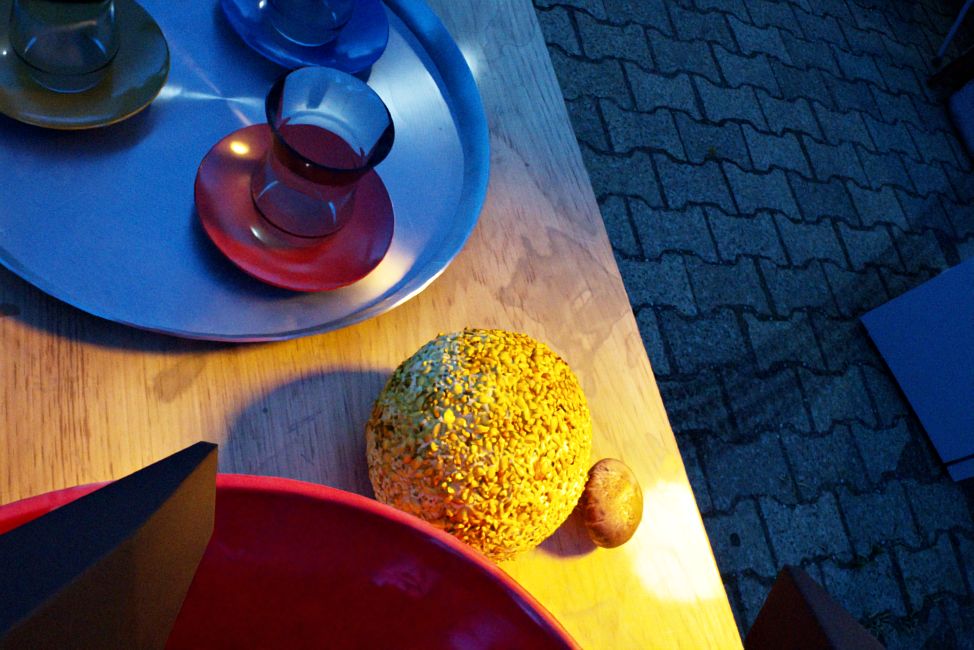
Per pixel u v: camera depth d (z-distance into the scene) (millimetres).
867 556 1560
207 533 68
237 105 437
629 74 1894
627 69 1899
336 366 400
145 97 399
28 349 340
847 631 58
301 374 390
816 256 1907
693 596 434
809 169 2059
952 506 1740
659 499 452
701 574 443
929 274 2104
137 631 55
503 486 322
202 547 67
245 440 365
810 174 2050
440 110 503
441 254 444
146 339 365
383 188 438
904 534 1632
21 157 371
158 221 388
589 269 506
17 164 368
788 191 1972
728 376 1603
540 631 234
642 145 1802
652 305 1598
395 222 450
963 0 3055
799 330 1762
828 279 1890
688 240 1729
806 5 2460
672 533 446
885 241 2072
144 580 54
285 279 390
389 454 334
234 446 362
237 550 244
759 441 1564
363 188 438
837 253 1950
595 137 1742
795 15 2401
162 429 351
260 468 362
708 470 1477
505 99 540
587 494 398
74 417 337
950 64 2511
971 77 2617
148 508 54
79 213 372
